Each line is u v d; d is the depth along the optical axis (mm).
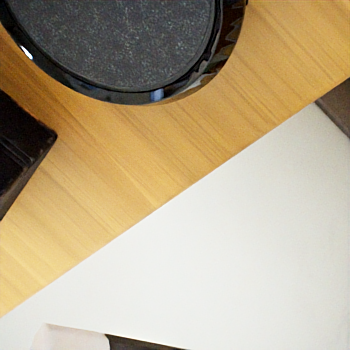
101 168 272
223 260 799
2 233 313
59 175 282
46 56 227
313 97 224
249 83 229
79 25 217
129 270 726
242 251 820
